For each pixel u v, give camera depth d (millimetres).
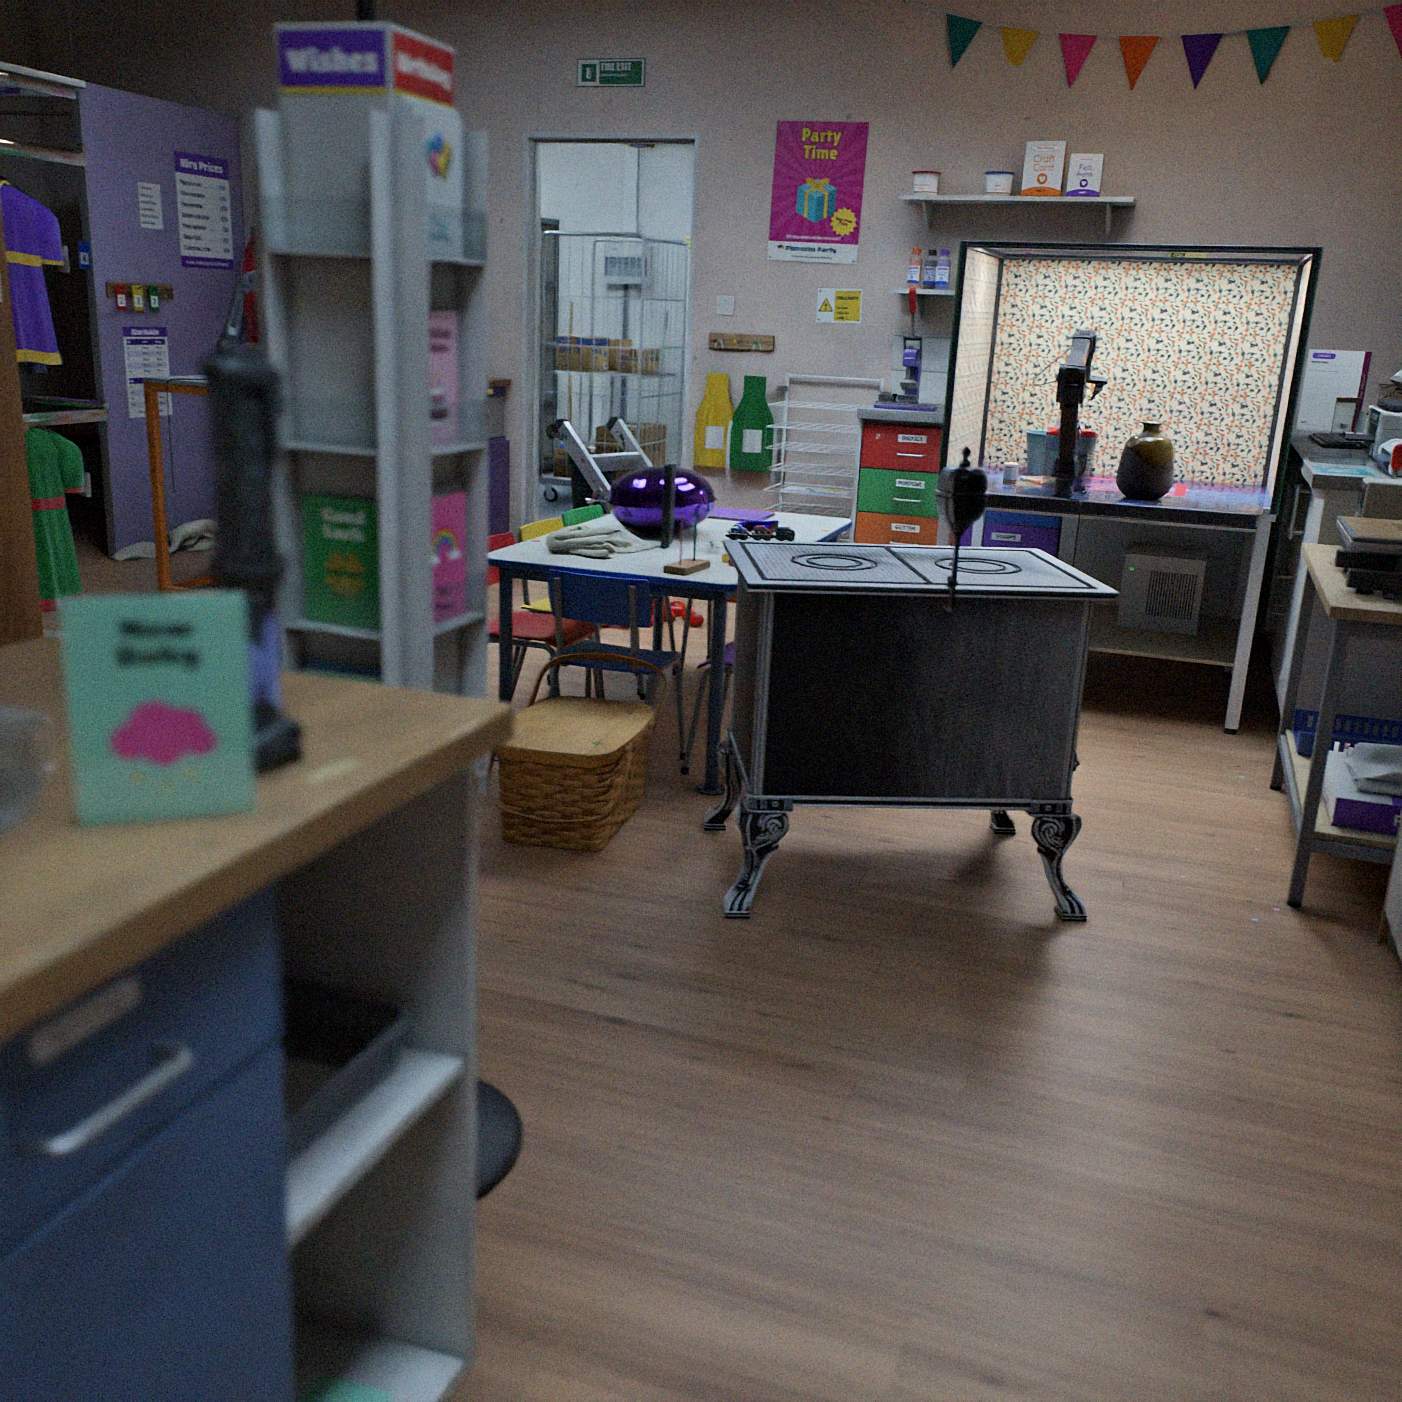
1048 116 5871
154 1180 1004
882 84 6058
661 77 6367
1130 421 5292
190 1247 1055
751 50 6206
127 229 6505
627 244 10211
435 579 1890
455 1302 1603
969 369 4998
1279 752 4041
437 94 1775
